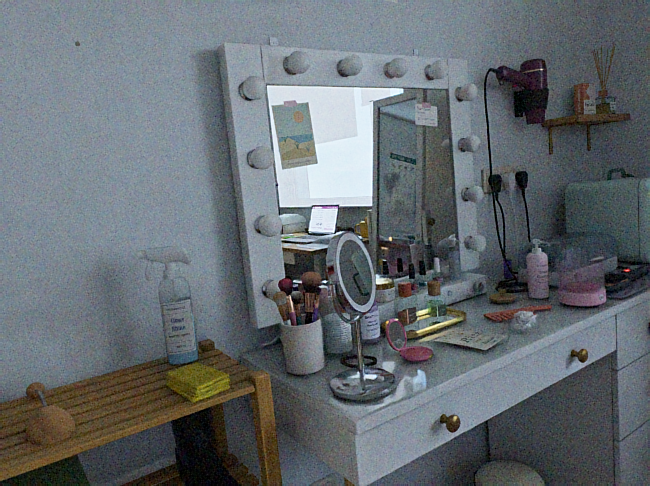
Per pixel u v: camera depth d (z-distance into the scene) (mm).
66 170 928
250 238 1086
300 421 930
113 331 988
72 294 944
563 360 1109
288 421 972
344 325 1036
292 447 1238
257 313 1103
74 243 942
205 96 1072
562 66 1822
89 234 955
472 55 1545
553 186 1824
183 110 1046
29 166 895
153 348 1034
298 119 1149
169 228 1041
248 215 1080
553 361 1087
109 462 995
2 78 866
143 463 1033
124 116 981
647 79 1827
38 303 913
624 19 1860
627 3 1844
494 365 952
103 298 975
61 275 932
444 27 1470
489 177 1601
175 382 838
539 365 1058
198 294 1083
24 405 844
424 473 1509
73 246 941
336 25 1254
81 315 954
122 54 974
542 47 1748
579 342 1144
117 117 974
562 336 1081
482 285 1391
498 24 1608
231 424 1141
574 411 1367
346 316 1049
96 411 791
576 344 1137
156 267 1030
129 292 1002
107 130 965
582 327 1126
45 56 901
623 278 1312
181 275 1060
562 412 1398
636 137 1886
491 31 1590
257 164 1040
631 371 1295
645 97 1841
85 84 940
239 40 1110
